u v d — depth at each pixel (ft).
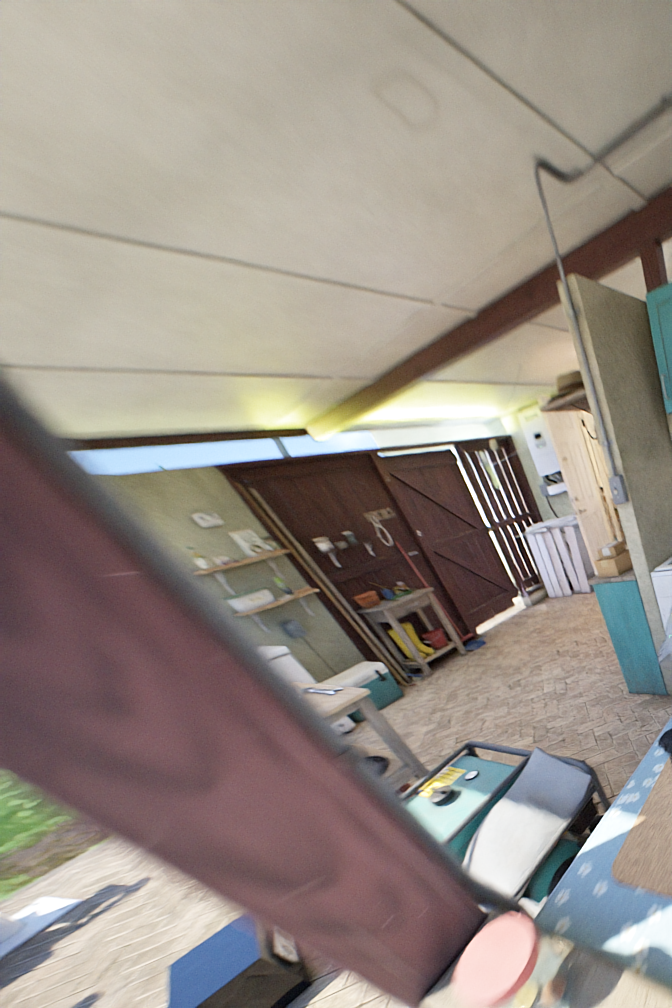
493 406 14.851
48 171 3.214
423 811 4.203
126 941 6.183
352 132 3.558
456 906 1.482
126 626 0.775
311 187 3.982
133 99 2.903
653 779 2.416
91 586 0.737
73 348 5.396
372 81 3.203
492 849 3.689
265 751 0.971
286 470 10.834
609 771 6.994
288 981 4.629
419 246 5.247
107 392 6.715
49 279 4.220
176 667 0.835
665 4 3.224
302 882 1.057
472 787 4.364
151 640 0.803
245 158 3.530
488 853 3.682
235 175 3.656
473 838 3.851
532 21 3.093
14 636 0.674
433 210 4.704
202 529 9.472
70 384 6.199
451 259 5.691
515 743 8.509
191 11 2.539
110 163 3.278
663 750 2.634
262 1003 4.474
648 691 8.907
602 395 5.532
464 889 1.510
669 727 2.842
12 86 2.659
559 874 3.951
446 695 11.703
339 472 11.991
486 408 14.865
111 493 0.836
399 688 12.316
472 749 5.186
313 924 1.087
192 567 9.381
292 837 1.031
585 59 3.479
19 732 0.685
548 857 3.980
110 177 3.384
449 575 15.372
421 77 3.270
